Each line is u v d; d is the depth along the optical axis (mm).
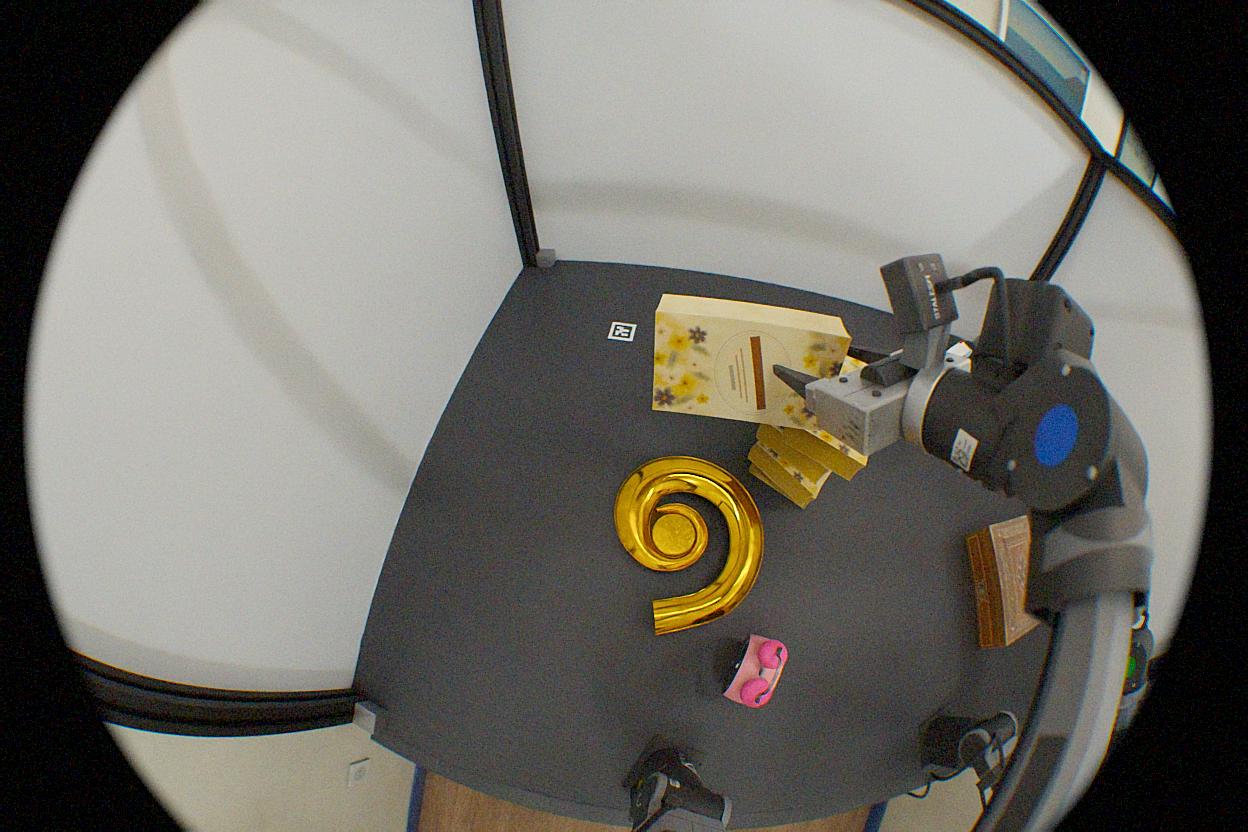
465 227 543
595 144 568
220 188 119
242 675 160
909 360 165
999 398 102
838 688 337
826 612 400
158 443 114
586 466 534
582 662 385
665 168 594
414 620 404
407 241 410
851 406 174
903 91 298
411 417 504
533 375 632
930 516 457
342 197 271
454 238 521
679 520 453
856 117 389
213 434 177
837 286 732
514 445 555
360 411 389
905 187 464
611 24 344
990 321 112
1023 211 335
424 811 607
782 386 304
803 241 661
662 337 303
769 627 398
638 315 712
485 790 277
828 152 473
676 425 569
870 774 247
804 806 243
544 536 477
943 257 551
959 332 698
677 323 291
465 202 519
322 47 126
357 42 161
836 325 275
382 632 389
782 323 274
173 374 126
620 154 581
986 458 109
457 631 401
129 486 79
